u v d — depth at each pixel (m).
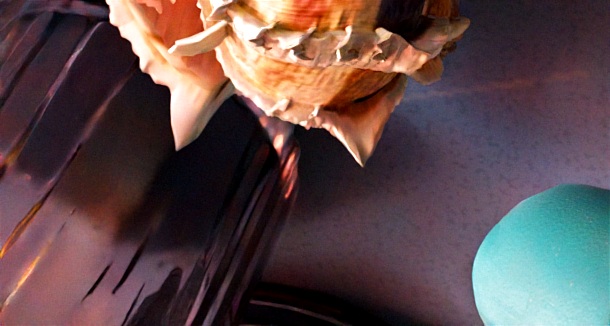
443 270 0.317
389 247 0.317
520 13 0.265
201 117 0.251
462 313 0.325
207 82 0.245
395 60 0.214
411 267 0.319
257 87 0.226
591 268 0.132
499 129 0.285
